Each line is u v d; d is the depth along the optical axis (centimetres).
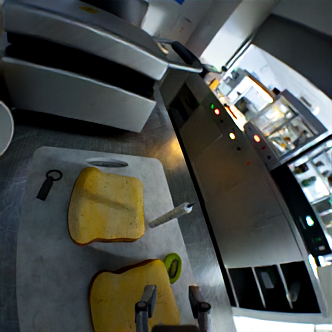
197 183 173.1
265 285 98.0
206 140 160.1
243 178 120.1
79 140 25.1
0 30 19.4
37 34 11.3
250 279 126.1
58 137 22.8
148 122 41.1
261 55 415.2
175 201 30.4
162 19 164.8
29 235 13.1
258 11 119.0
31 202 14.9
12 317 8.1
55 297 11.3
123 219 18.0
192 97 232.8
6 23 8.4
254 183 106.8
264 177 100.1
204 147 162.1
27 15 9.0
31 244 12.7
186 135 192.7
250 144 111.1
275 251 85.5
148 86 25.0
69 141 23.8
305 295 75.4
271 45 130.7
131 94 23.2
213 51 167.0
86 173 18.4
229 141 132.7
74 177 20.1
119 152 29.1
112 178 20.3
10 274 10.3
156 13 155.7
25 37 11.3
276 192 90.6
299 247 72.0
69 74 17.1
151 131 39.4
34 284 10.8
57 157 20.0
